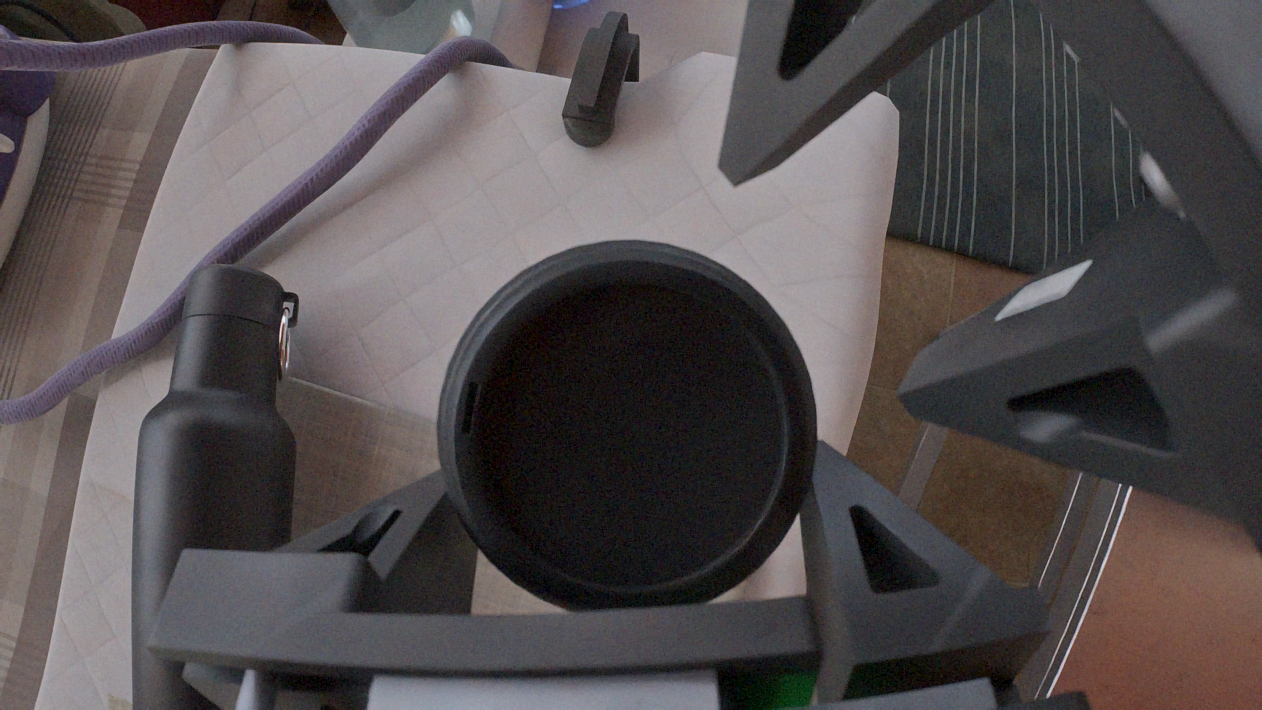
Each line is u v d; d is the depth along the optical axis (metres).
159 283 0.335
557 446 0.107
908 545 0.107
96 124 0.375
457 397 0.104
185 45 0.329
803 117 0.087
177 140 0.372
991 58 1.353
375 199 0.343
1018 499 1.195
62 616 0.299
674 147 0.350
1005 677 0.103
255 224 0.321
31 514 0.329
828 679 0.112
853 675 0.096
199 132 0.350
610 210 0.344
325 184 0.326
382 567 0.094
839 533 0.111
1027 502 1.194
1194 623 0.489
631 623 0.076
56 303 0.352
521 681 0.074
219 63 0.358
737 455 0.111
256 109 0.352
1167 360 0.051
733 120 0.093
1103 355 0.063
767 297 0.336
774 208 0.344
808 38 0.091
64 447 0.337
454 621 0.077
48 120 0.362
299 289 0.335
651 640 0.074
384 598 0.089
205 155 0.348
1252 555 0.499
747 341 0.112
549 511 0.107
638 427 0.109
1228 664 0.482
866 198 0.347
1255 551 0.500
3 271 0.356
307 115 0.352
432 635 0.076
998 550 1.178
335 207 0.343
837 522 0.113
